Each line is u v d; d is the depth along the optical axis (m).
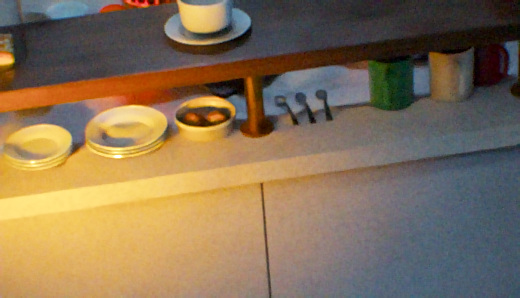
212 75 2.487
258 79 2.632
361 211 2.748
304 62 2.504
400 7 2.610
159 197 2.661
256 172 2.610
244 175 2.609
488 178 2.760
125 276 2.731
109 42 2.566
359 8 2.616
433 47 2.531
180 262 2.736
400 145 2.633
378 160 2.641
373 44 2.509
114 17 2.647
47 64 2.512
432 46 2.530
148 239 2.701
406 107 2.728
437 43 2.529
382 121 2.694
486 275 2.869
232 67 2.486
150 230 2.692
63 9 3.078
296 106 2.758
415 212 2.769
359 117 2.711
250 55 2.492
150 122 2.693
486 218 2.803
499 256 2.852
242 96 2.803
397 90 2.700
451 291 2.873
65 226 2.658
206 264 2.748
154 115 2.705
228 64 2.482
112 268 2.718
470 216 2.795
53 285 2.715
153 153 2.649
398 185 2.734
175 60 2.494
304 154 2.615
